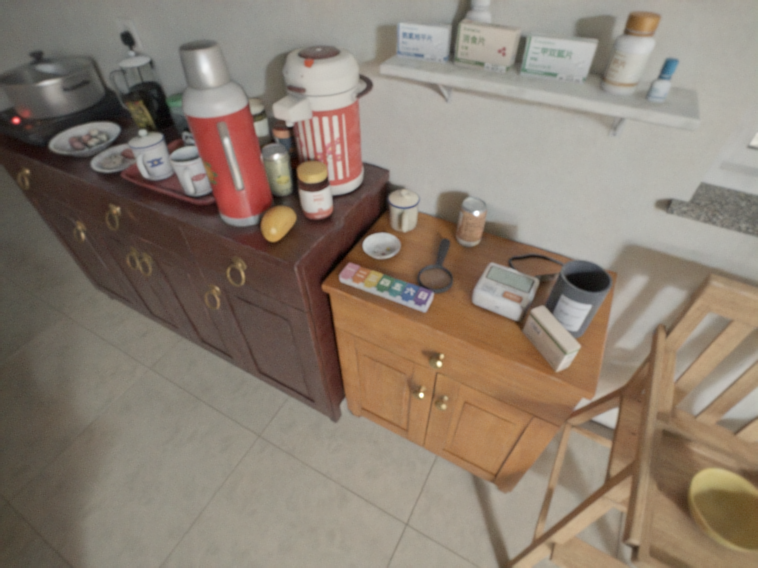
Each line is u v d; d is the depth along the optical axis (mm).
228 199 869
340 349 1142
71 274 2059
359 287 928
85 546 1206
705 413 904
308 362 1165
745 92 641
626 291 992
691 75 662
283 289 950
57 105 1224
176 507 1284
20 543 1210
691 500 580
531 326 799
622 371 1169
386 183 1146
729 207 776
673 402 932
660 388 784
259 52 1064
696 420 927
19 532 1232
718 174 818
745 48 607
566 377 758
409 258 999
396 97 957
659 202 819
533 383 815
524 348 806
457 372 926
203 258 1056
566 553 941
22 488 1326
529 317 796
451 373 941
